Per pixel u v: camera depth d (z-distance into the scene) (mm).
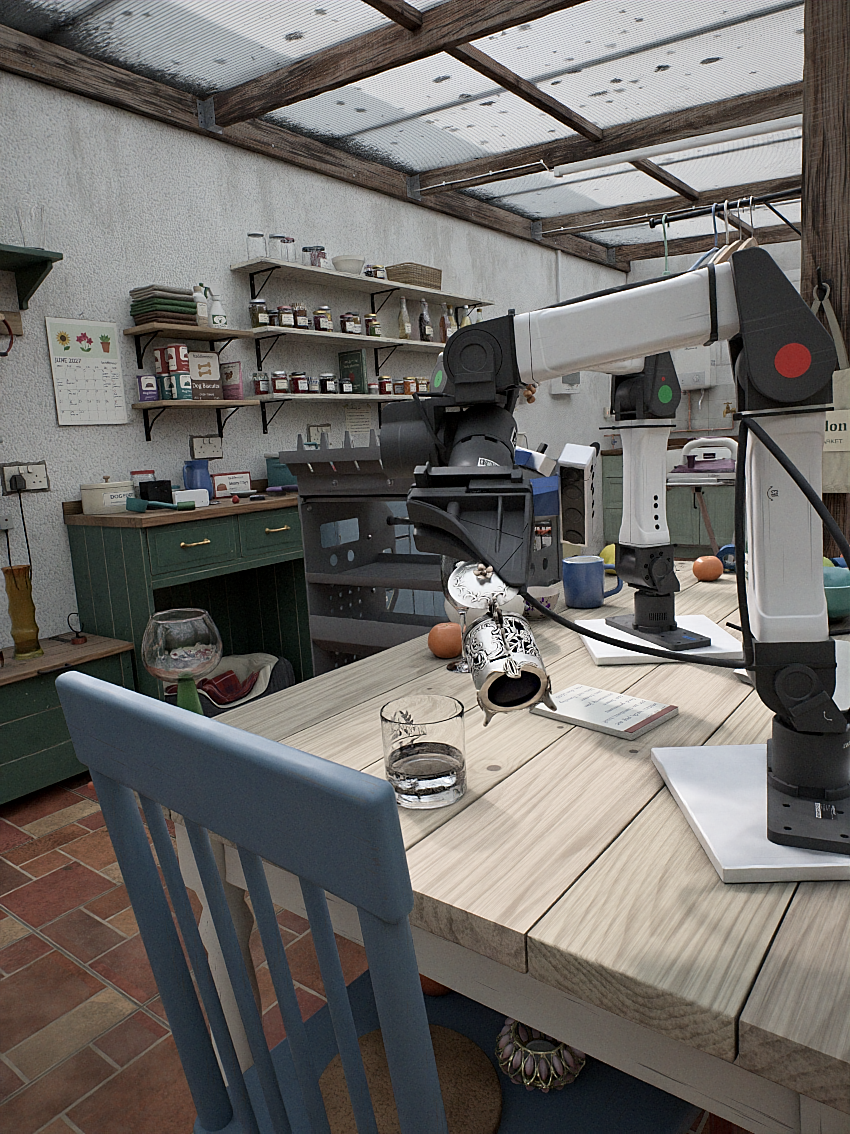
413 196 4324
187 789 539
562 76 3045
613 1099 762
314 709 1025
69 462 2893
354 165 3964
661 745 845
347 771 426
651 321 634
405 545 3636
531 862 631
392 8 2424
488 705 552
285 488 3200
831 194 1885
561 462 601
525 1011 651
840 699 924
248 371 3541
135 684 2768
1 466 2697
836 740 649
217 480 3293
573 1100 763
